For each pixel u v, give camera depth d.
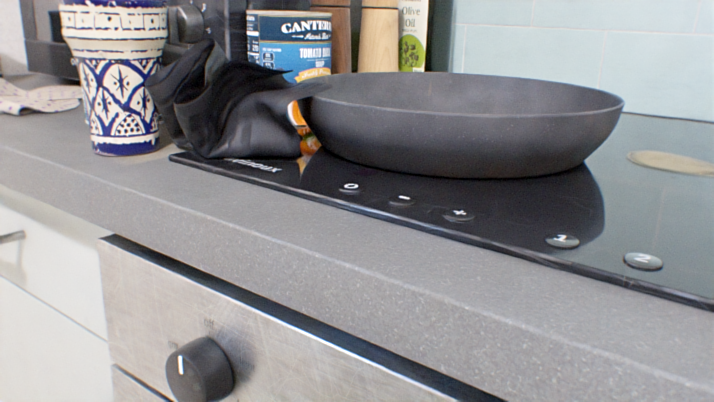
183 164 0.463
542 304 0.259
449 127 0.390
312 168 0.443
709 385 0.205
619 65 0.769
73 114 0.659
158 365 0.426
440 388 0.277
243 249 0.341
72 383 0.630
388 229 0.342
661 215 0.361
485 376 0.259
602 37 0.774
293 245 0.316
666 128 0.643
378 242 0.323
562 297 0.266
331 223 0.349
